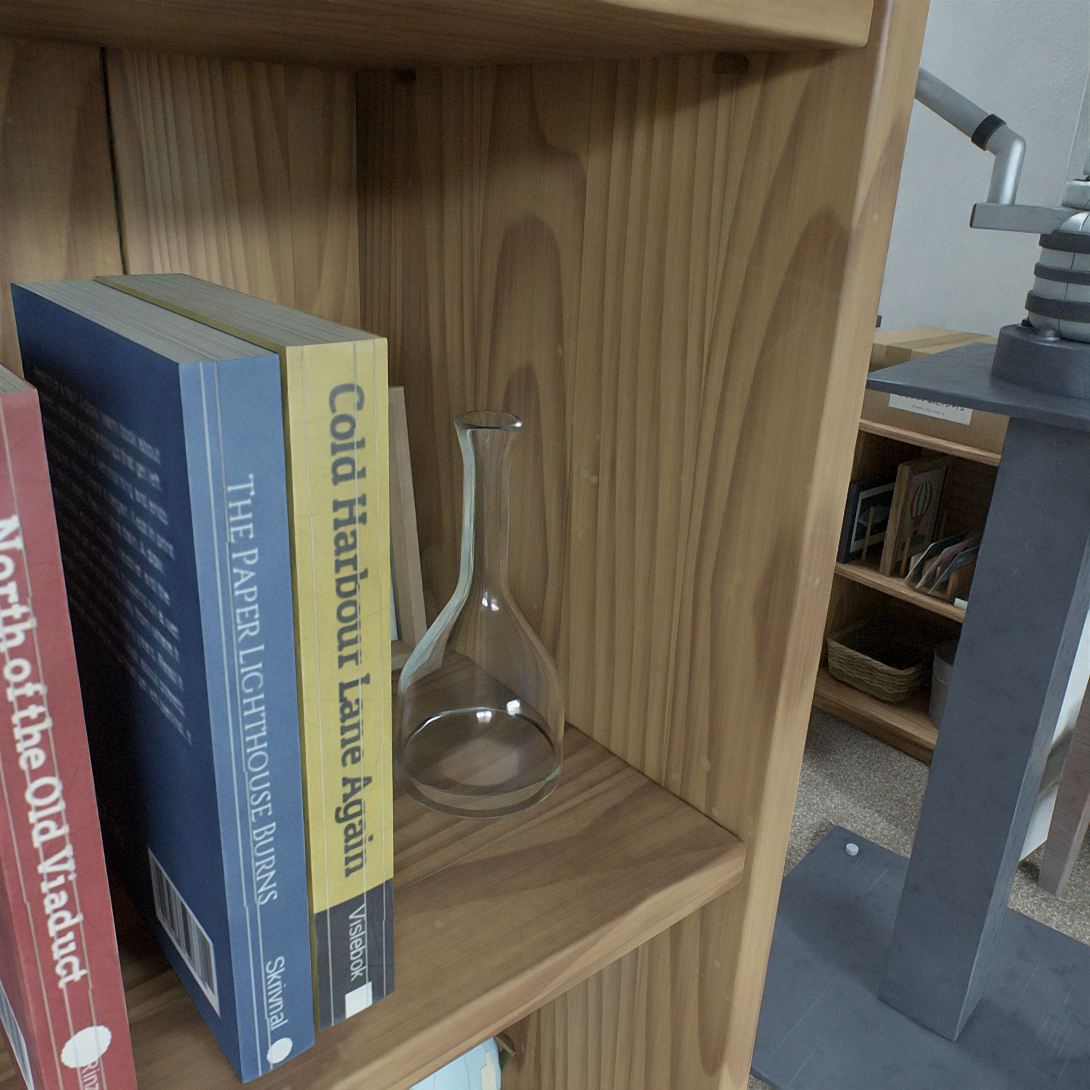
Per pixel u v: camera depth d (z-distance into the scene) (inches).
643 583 15.52
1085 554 39.24
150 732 10.66
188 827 10.25
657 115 13.40
